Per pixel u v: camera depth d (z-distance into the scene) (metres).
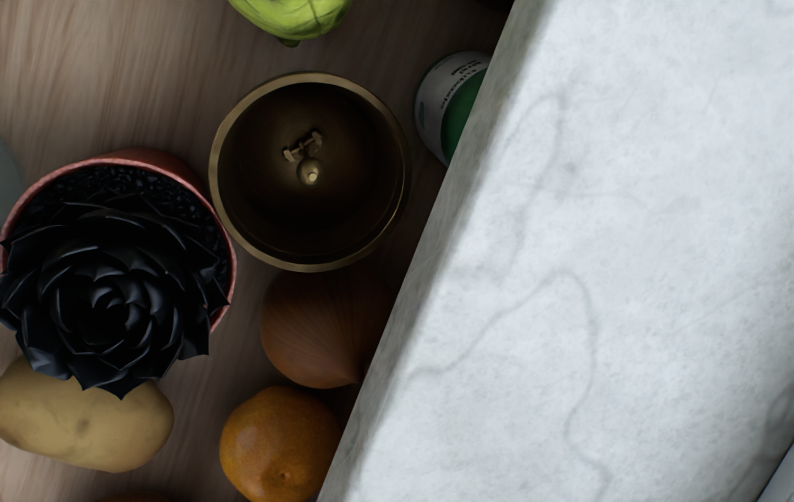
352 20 0.338
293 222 0.323
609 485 0.278
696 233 0.242
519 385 0.251
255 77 0.339
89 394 0.335
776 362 0.271
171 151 0.344
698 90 0.223
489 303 0.236
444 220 0.234
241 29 0.330
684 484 0.286
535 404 0.256
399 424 0.247
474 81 0.292
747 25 0.218
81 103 0.328
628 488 0.280
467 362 0.243
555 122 0.217
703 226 0.242
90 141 0.335
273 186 0.330
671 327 0.255
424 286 0.235
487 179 0.220
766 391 0.276
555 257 0.235
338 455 0.273
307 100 0.320
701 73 0.221
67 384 0.332
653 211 0.236
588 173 0.226
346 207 0.327
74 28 0.316
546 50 0.208
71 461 0.346
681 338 0.258
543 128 0.217
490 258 0.230
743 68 0.223
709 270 0.249
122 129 0.336
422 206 0.381
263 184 0.327
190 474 0.414
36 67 0.319
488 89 0.228
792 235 0.250
